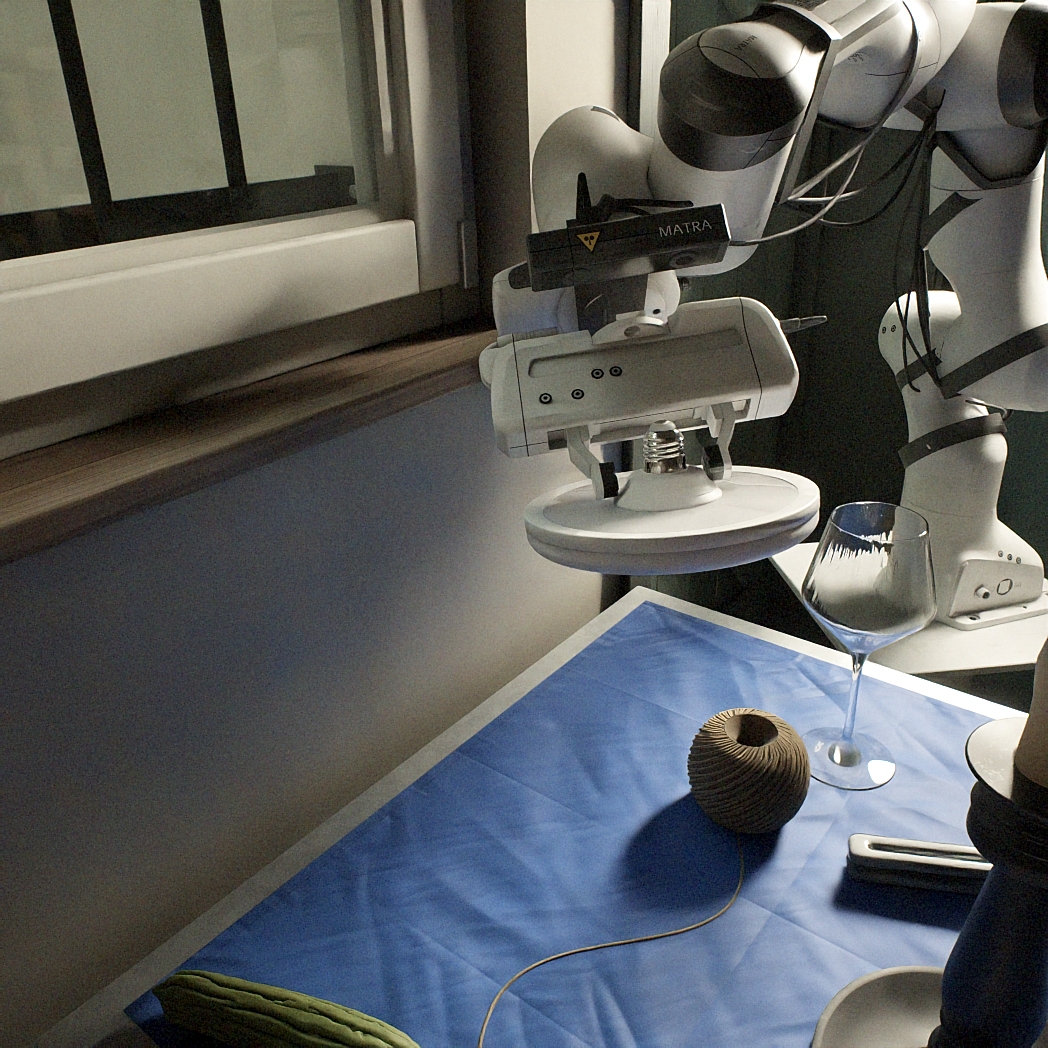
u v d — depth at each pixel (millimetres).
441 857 691
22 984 578
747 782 666
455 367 709
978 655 1122
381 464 714
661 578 1761
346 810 740
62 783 566
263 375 683
